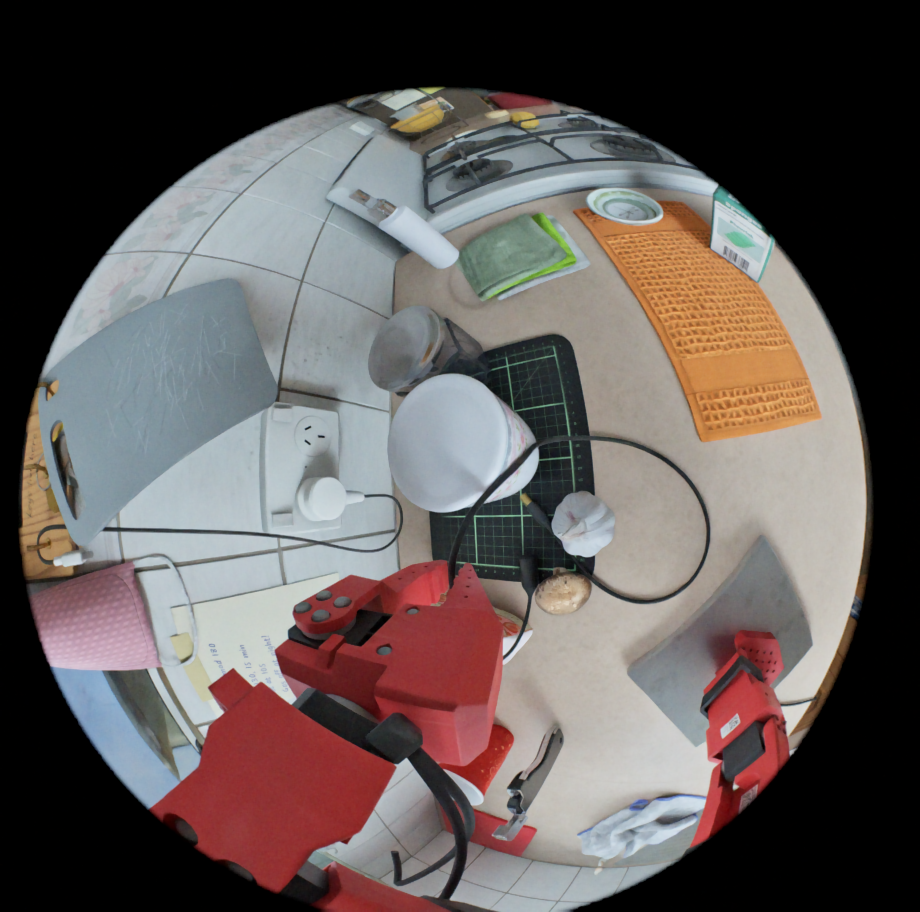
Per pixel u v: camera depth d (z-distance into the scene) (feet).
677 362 0.484
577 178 0.376
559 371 0.702
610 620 0.665
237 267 0.447
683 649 0.489
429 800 1.168
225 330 0.385
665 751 0.461
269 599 0.668
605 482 0.668
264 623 0.642
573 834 0.573
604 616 0.677
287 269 0.610
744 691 0.201
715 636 0.428
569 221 0.543
